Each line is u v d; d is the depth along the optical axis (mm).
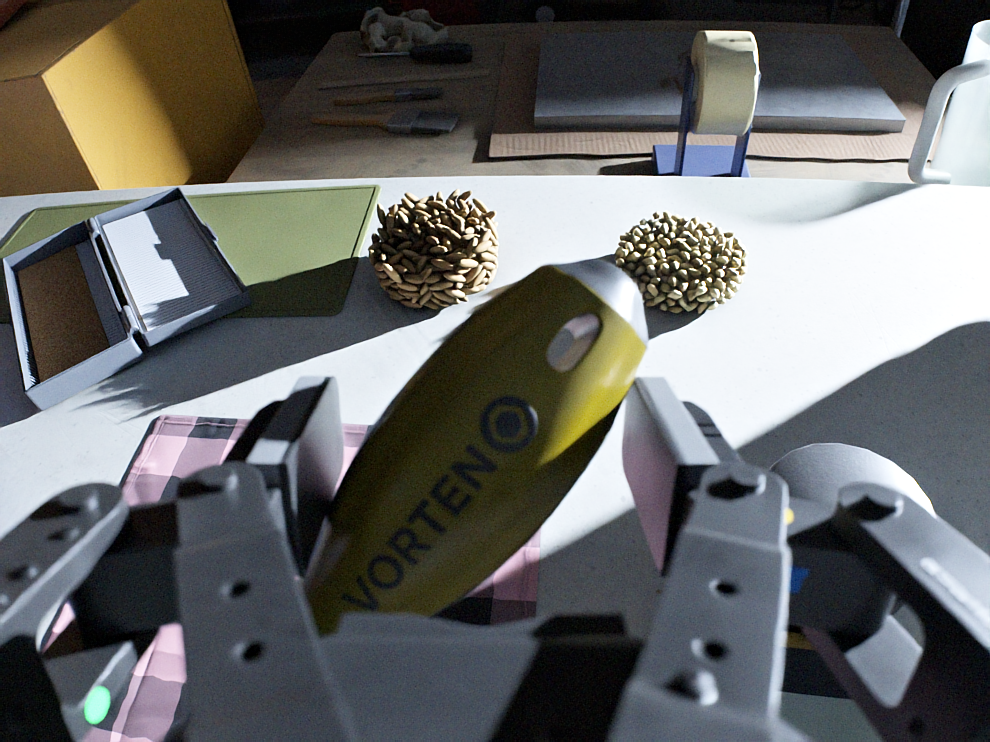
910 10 2581
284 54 2948
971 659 64
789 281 473
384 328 470
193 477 92
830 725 244
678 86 907
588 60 985
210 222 580
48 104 660
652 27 1124
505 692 60
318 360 454
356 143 907
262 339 472
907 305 448
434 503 111
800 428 385
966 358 410
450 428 112
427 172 838
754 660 56
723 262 453
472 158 853
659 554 108
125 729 292
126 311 467
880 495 86
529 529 119
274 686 53
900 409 388
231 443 409
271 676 54
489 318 121
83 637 87
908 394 395
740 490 90
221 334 480
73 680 80
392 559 112
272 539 72
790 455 291
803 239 504
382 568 112
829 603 88
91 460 408
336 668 62
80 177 731
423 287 459
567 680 61
